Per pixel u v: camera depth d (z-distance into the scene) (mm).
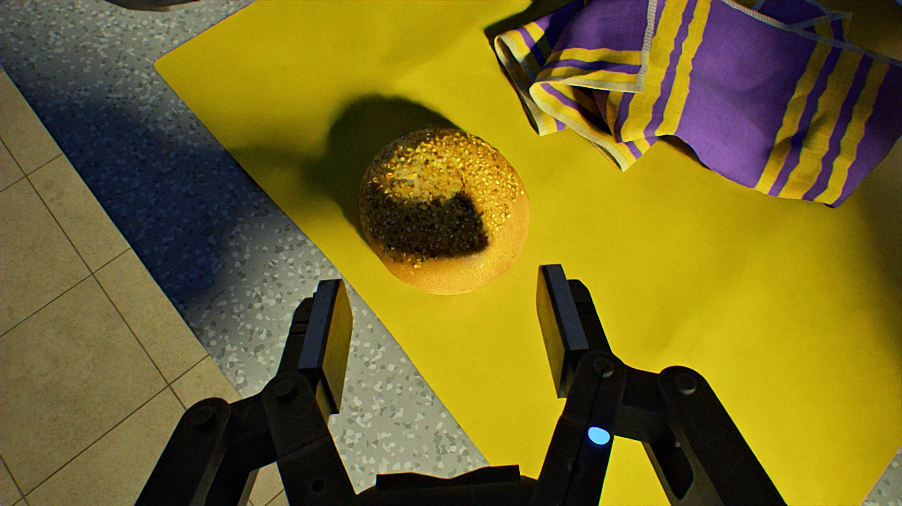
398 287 213
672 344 209
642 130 214
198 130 234
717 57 240
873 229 235
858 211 237
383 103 242
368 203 197
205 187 225
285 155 229
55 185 1176
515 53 246
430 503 98
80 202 1165
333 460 100
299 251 217
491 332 209
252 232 219
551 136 243
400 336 206
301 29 256
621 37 228
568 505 91
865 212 237
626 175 238
